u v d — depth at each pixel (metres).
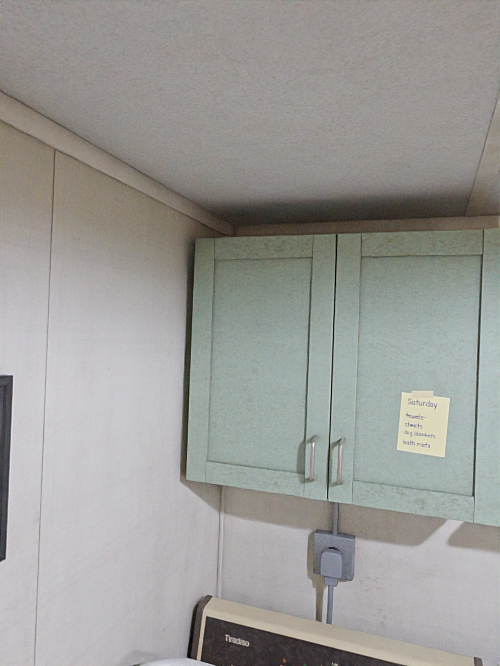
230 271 1.265
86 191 0.932
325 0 0.510
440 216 1.381
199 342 1.282
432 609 1.381
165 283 1.219
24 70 0.672
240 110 0.769
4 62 0.654
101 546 1.012
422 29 0.551
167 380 1.244
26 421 0.812
